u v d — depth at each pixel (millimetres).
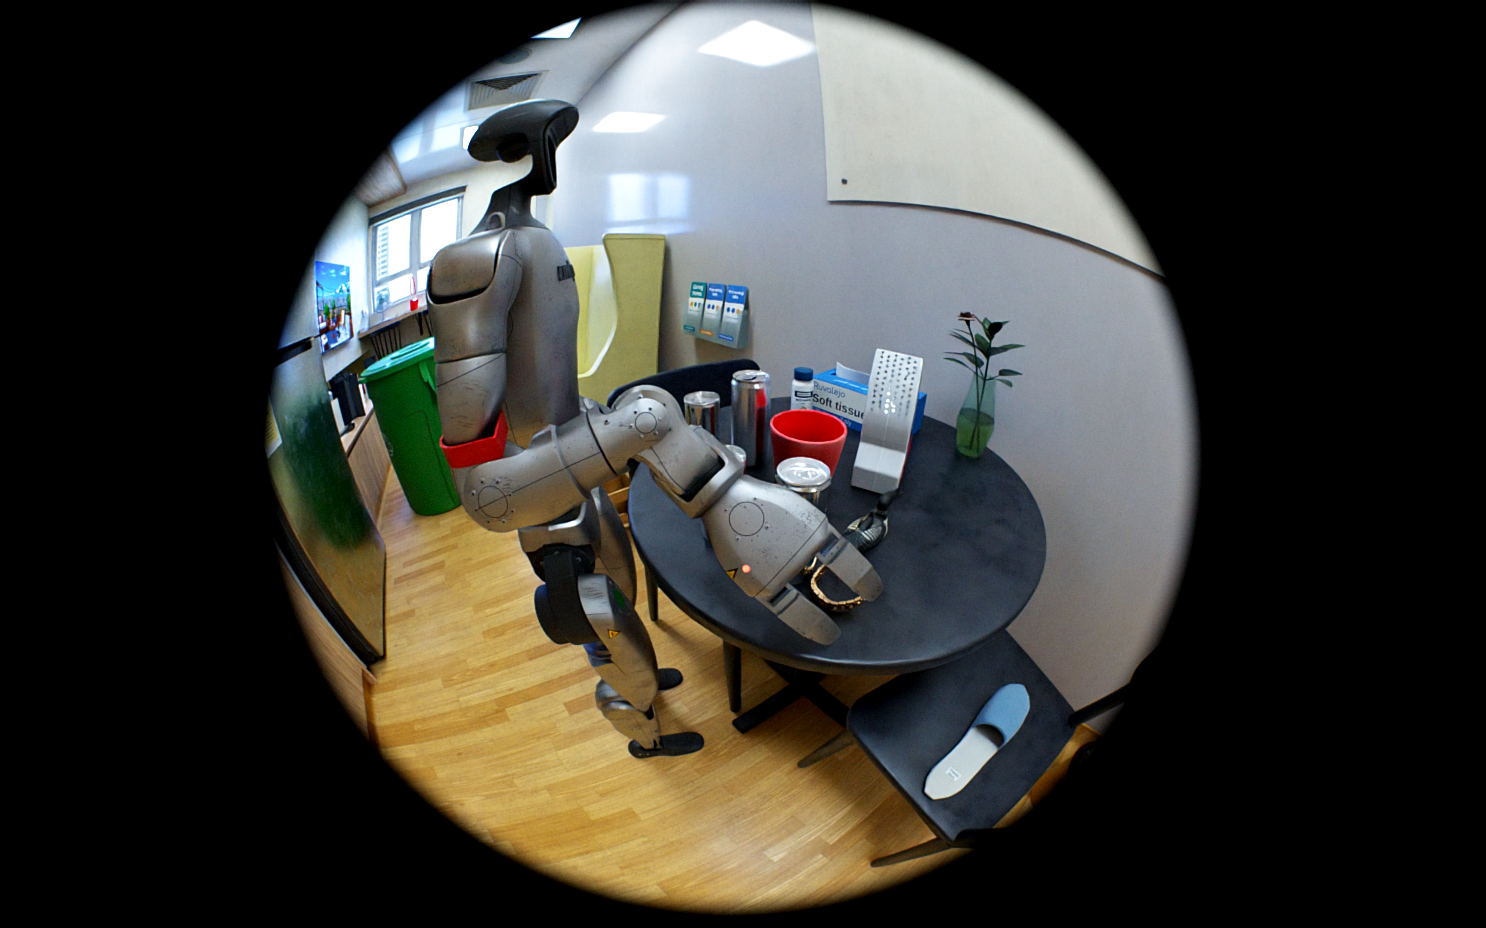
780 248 1045
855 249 852
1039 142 319
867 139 648
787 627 366
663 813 593
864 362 966
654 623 1199
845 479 603
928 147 543
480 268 211
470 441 252
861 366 978
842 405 758
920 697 514
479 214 2959
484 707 784
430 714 672
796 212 942
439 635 981
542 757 687
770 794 659
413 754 498
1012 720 364
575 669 1000
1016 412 660
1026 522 478
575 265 1857
